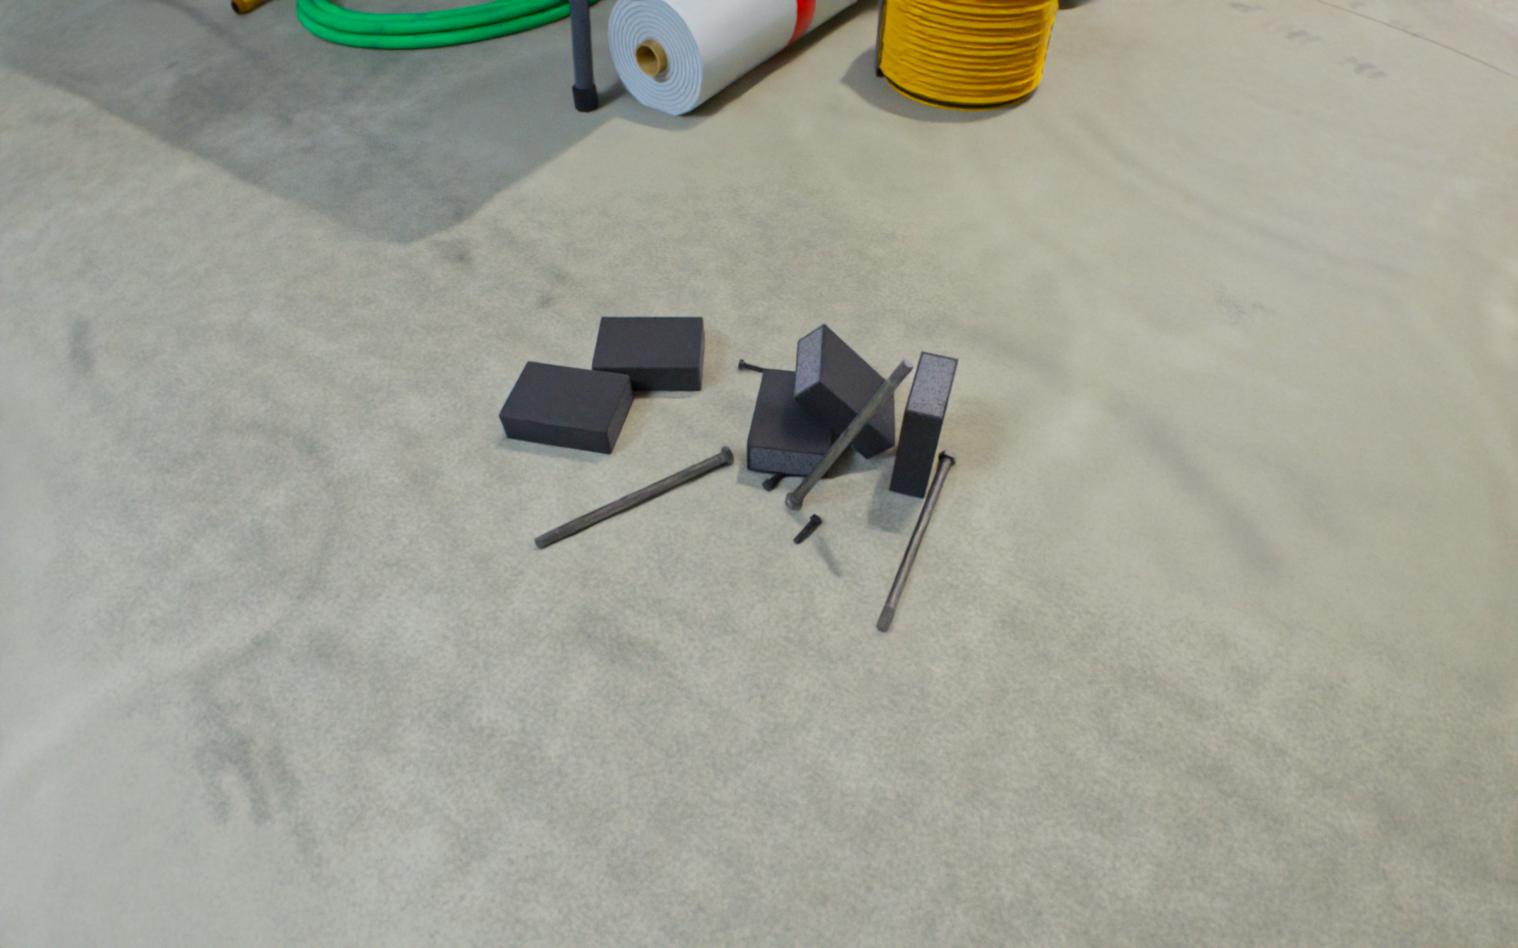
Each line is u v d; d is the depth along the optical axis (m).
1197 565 0.629
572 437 0.691
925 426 0.602
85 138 1.086
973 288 0.834
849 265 0.857
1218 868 0.491
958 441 0.708
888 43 1.066
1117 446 0.704
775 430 0.670
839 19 1.237
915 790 0.526
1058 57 1.164
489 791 0.526
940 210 0.918
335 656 0.584
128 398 0.748
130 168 1.020
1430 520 0.653
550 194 0.942
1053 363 0.767
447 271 0.856
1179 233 0.896
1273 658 0.579
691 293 0.831
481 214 0.919
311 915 0.475
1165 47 1.199
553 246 0.880
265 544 0.644
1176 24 1.257
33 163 1.053
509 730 0.551
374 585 0.621
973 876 0.493
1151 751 0.539
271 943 0.463
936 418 0.593
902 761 0.538
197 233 0.915
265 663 0.579
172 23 1.340
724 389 0.747
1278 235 0.899
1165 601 0.610
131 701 0.558
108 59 1.264
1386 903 0.471
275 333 0.801
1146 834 0.506
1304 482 0.679
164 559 0.634
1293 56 1.203
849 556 0.636
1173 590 0.616
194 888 0.480
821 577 0.625
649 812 0.518
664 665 0.581
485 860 0.499
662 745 0.545
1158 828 0.508
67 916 0.462
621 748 0.544
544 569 0.630
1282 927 0.467
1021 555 0.636
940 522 0.656
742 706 0.562
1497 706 0.548
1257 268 0.860
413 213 0.924
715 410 0.731
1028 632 0.595
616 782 0.530
